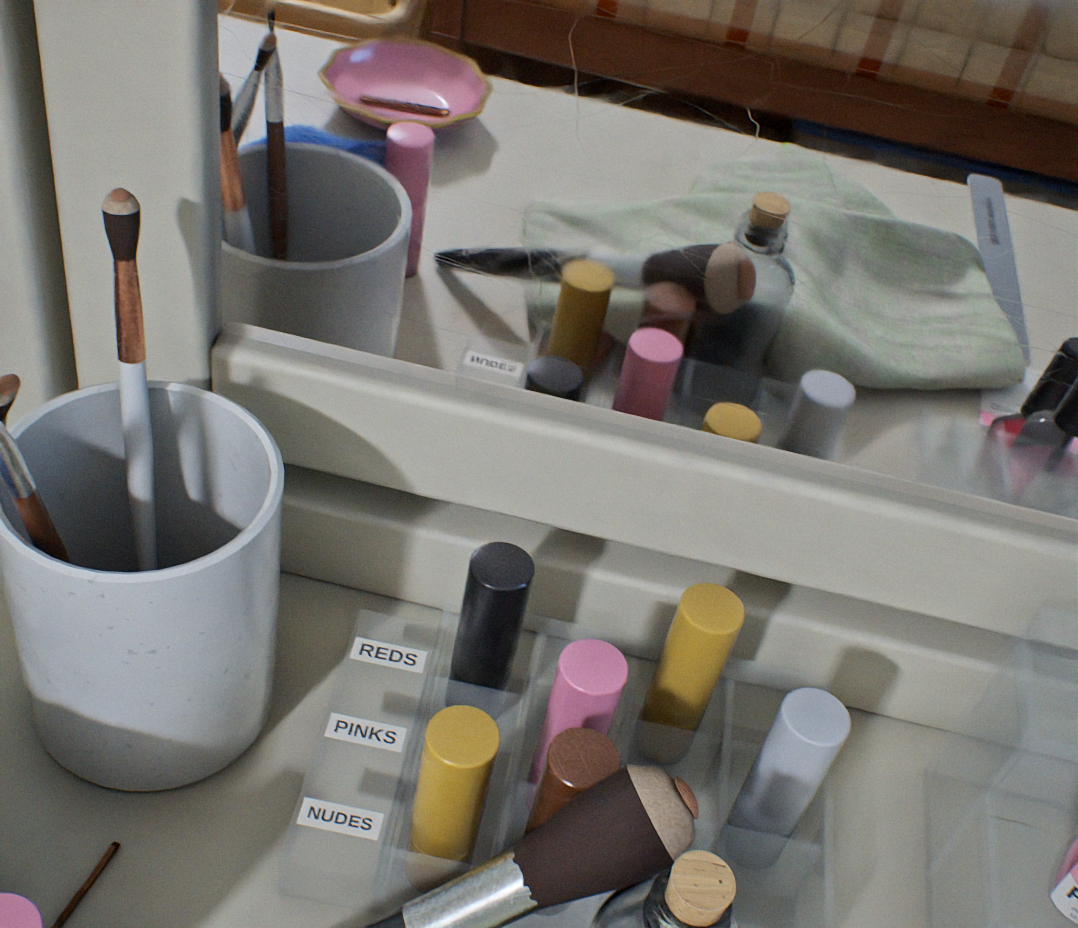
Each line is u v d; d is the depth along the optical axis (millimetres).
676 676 408
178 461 406
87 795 404
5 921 301
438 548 453
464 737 350
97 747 388
